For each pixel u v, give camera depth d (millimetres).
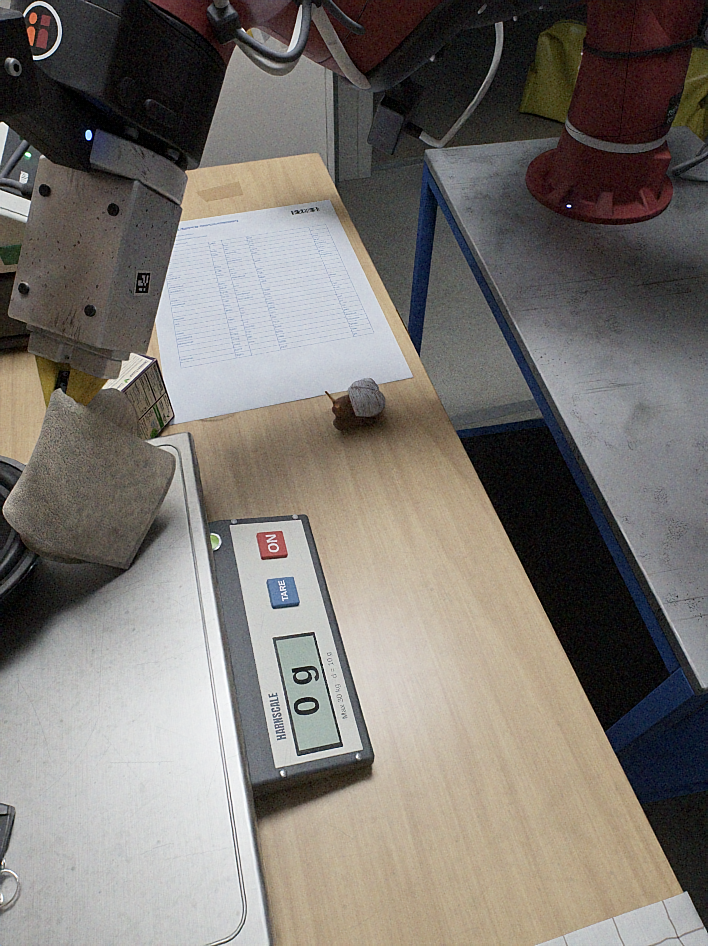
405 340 658
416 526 522
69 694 382
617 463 631
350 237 770
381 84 389
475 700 437
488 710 433
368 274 725
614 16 759
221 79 335
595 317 764
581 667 1112
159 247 347
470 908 366
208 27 309
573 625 1158
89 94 277
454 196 927
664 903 364
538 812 396
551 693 440
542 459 1390
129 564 431
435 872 377
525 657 455
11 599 411
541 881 374
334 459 564
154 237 341
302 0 309
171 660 395
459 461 562
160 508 463
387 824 392
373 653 457
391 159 2679
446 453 568
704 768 1107
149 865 329
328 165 1068
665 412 671
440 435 581
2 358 643
